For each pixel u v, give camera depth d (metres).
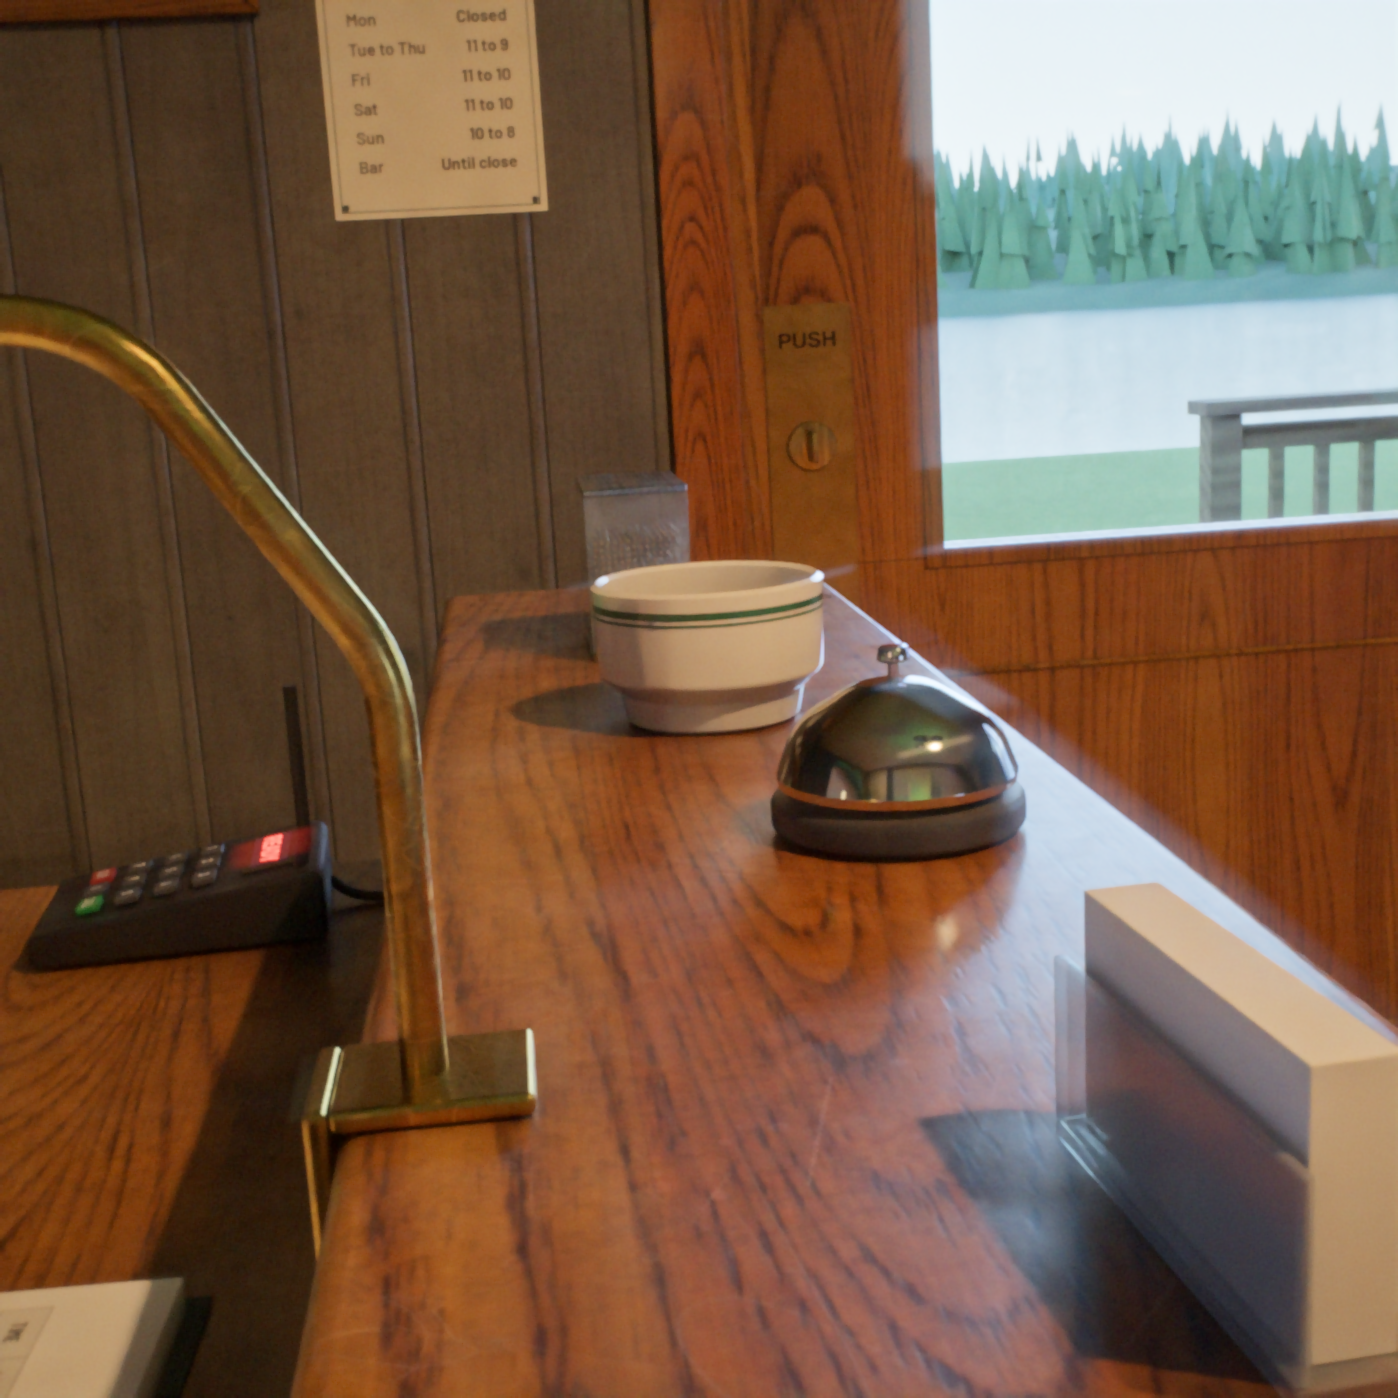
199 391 1.875
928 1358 0.295
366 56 1.825
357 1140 0.389
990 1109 0.385
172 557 1.906
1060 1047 0.415
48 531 1.888
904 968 0.470
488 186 1.864
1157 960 0.322
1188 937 0.326
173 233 1.841
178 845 1.969
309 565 0.378
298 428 1.894
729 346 1.911
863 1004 0.447
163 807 1.959
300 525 0.379
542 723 0.785
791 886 0.543
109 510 1.889
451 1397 0.292
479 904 0.542
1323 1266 0.277
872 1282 0.319
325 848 1.084
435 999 0.402
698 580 0.813
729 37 1.859
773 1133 0.380
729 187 1.880
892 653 0.582
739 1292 0.318
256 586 1.922
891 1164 0.363
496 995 0.467
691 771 0.688
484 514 1.934
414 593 1.942
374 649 0.383
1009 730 0.727
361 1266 0.335
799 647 0.742
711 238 1.886
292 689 1.008
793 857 0.572
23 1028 0.925
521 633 1.021
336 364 1.885
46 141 1.810
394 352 1.889
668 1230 0.342
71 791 1.944
